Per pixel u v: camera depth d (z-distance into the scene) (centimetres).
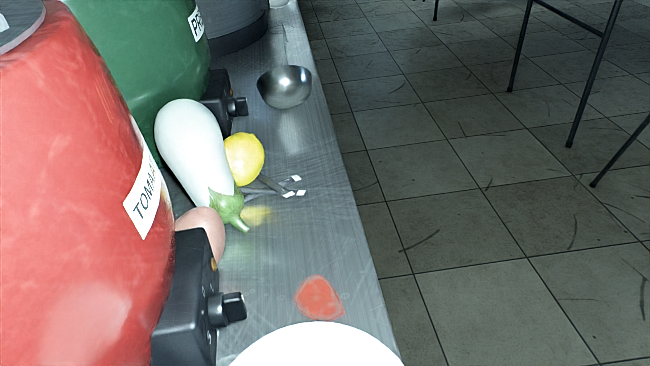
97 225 24.8
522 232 167.5
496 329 136.2
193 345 32.9
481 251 161.4
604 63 275.0
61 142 22.6
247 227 51.5
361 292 44.1
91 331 24.9
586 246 160.0
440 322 139.3
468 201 183.4
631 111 229.2
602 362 126.3
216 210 49.7
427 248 164.3
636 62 272.5
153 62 51.5
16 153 20.5
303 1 431.1
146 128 54.5
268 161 63.7
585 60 280.5
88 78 25.7
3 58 21.6
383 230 173.4
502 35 324.1
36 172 21.3
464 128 228.3
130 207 27.6
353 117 245.8
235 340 40.9
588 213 173.1
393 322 140.5
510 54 296.7
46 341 22.8
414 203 184.8
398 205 184.5
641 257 154.6
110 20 47.0
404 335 136.6
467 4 386.6
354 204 54.9
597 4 358.9
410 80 277.3
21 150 20.7
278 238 51.0
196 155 50.3
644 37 300.7
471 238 166.8
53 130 22.2
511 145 213.2
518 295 145.4
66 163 22.9
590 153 203.6
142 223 28.8
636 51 284.6
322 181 59.0
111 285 25.9
